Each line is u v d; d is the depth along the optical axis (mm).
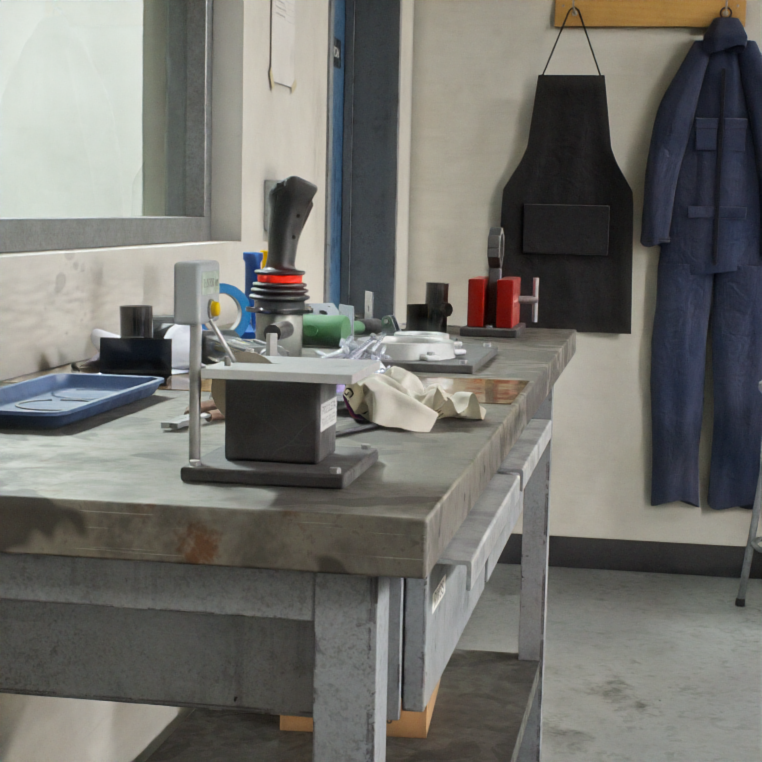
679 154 4718
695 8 4742
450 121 4928
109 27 5086
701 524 4932
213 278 1271
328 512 1148
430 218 4973
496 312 2774
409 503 1190
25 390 1743
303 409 1278
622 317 4851
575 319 4876
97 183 5152
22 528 1188
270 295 2281
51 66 5135
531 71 4868
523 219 4863
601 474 4970
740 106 4678
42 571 1206
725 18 4647
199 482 1260
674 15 4755
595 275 4853
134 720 2521
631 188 4854
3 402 1675
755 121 4659
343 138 4687
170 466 1333
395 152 4678
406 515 1143
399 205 4804
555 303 4885
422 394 1688
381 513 1148
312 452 1281
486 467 1510
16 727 2049
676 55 4786
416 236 4988
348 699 1173
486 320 2828
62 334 2149
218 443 1467
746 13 4737
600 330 4876
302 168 3513
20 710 2060
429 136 4945
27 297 2026
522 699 2773
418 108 4941
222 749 2485
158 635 1261
